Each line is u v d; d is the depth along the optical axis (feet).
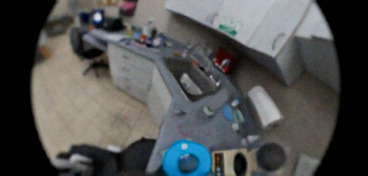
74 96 1.640
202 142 0.949
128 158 0.880
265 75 1.525
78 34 1.071
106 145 1.618
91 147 1.002
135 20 2.807
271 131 0.868
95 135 1.561
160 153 0.651
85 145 0.891
